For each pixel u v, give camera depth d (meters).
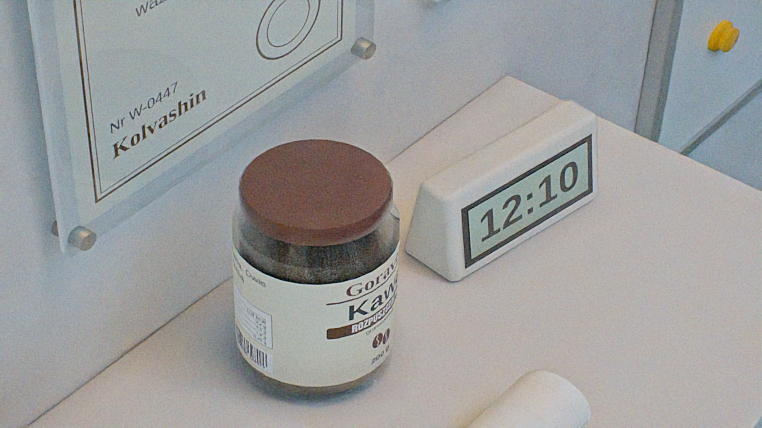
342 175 0.998
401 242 1.170
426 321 1.120
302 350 1.029
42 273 0.990
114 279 1.048
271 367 1.050
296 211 0.976
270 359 1.045
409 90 1.203
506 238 1.152
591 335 1.114
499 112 1.267
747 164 1.817
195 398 1.070
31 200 0.950
